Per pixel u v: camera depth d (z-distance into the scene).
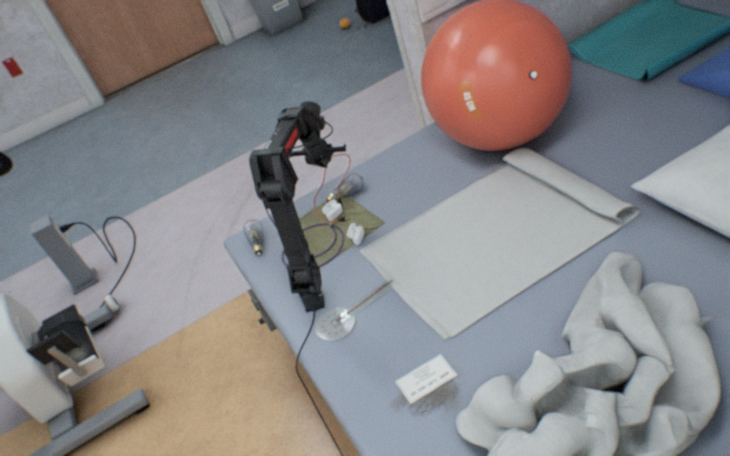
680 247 1.697
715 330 1.498
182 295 2.914
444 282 1.815
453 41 1.949
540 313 1.657
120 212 3.562
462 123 1.994
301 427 2.236
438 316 1.730
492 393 1.423
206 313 2.785
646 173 1.930
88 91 4.595
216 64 4.690
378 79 3.901
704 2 2.533
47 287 3.227
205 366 2.562
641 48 2.414
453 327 1.691
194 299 2.872
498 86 1.895
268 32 4.832
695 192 1.681
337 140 3.524
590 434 1.284
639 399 1.295
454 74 1.936
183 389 2.505
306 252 1.805
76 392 2.646
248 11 4.874
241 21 4.882
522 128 1.978
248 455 2.211
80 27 4.487
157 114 4.339
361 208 2.164
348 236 2.010
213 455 2.249
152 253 3.207
